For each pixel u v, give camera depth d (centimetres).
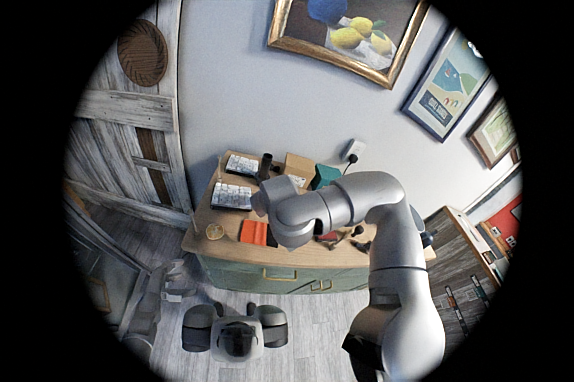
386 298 14.7
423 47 33.6
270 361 63.8
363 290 118.8
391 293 11.3
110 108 36.2
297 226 15.9
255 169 54.2
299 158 58.4
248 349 22.2
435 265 100.4
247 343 23.3
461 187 89.1
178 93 44.4
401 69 38.3
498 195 125.8
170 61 33.0
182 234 104.3
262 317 37.0
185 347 23.9
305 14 29.9
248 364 59.2
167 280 33.6
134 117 41.2
